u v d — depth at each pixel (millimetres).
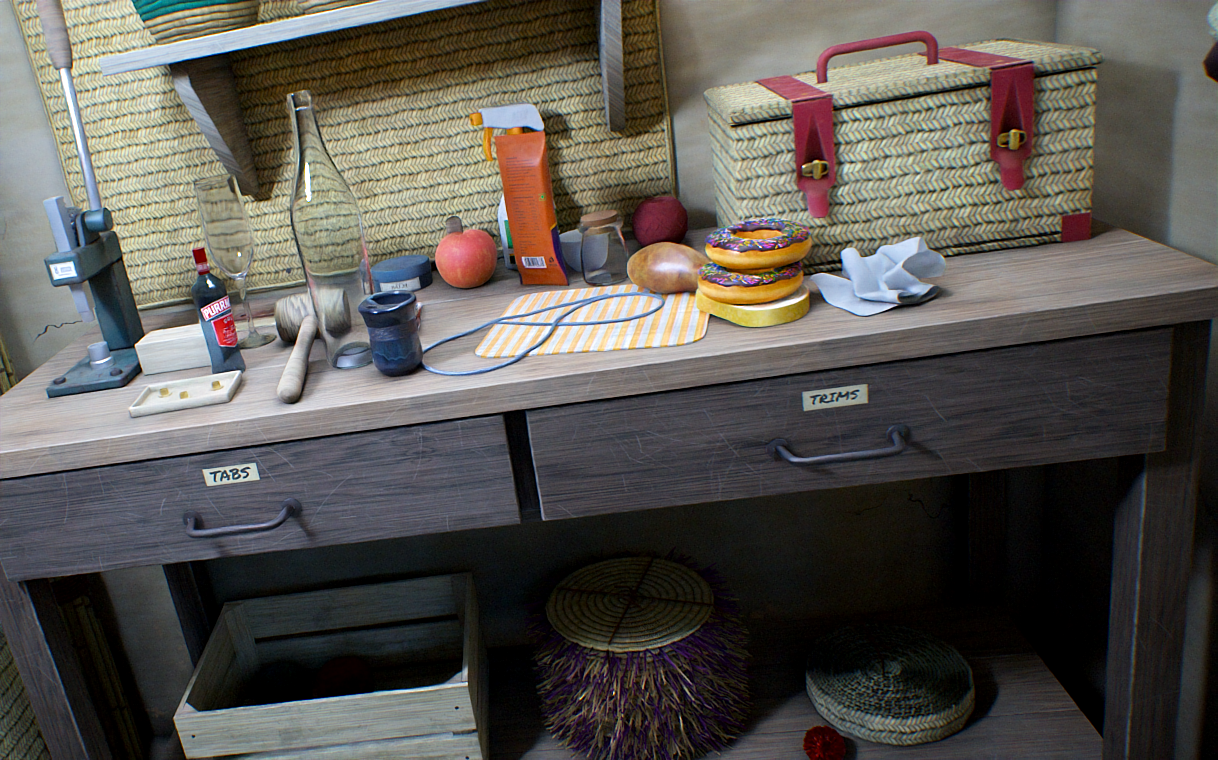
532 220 1270
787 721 1372
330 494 1081
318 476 1074
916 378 969
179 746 1565
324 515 1091
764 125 1098
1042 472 1531
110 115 1477
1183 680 1229
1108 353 941
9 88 1483
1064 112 1048
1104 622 1407
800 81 1217
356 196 1482
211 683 1486
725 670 1358
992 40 1250
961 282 1036
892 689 1332
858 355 962
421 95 1421
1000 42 1232
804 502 1589
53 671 1227
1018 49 1144
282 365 1207
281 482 1082
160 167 1497
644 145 1414
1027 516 1559
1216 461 1103
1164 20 1086
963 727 1303
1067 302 933
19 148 1515
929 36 1147
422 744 1339
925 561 1604
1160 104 1113
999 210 1092
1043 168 1070
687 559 1489
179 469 1089
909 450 995
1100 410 961
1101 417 963
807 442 1003
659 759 1334
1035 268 1034
